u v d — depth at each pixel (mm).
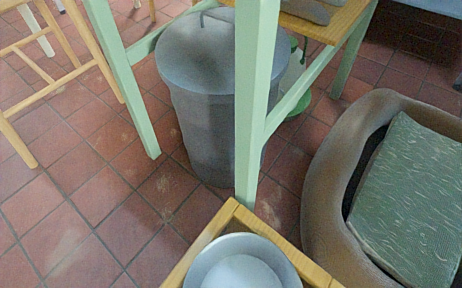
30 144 930
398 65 1129
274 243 459
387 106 797
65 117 1005
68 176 844
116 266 676
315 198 619
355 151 693
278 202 768
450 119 798
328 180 627
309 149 878
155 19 1415
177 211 763
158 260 681
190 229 728
